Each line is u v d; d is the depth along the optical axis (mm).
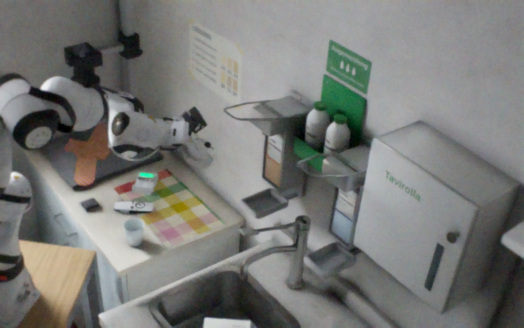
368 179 1467
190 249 2224
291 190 1991
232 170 2276
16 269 1856
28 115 1512
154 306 1903
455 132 1412
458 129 1402
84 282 2027
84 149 2553
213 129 2292
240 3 1917
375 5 1482
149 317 1869
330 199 1872
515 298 1406
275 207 1925
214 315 2059
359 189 1632
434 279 1388
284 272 2039
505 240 1123
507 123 1285
